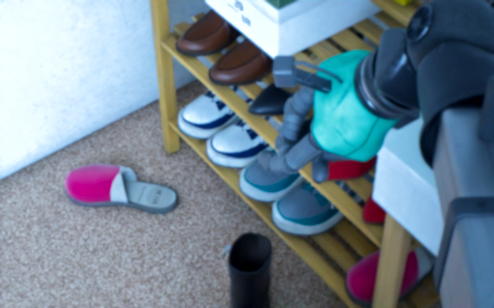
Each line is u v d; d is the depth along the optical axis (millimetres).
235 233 2076
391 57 732
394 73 729
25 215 2177
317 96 825
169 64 2067
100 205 2164
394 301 1423
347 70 799
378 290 1418
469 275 524
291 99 889
